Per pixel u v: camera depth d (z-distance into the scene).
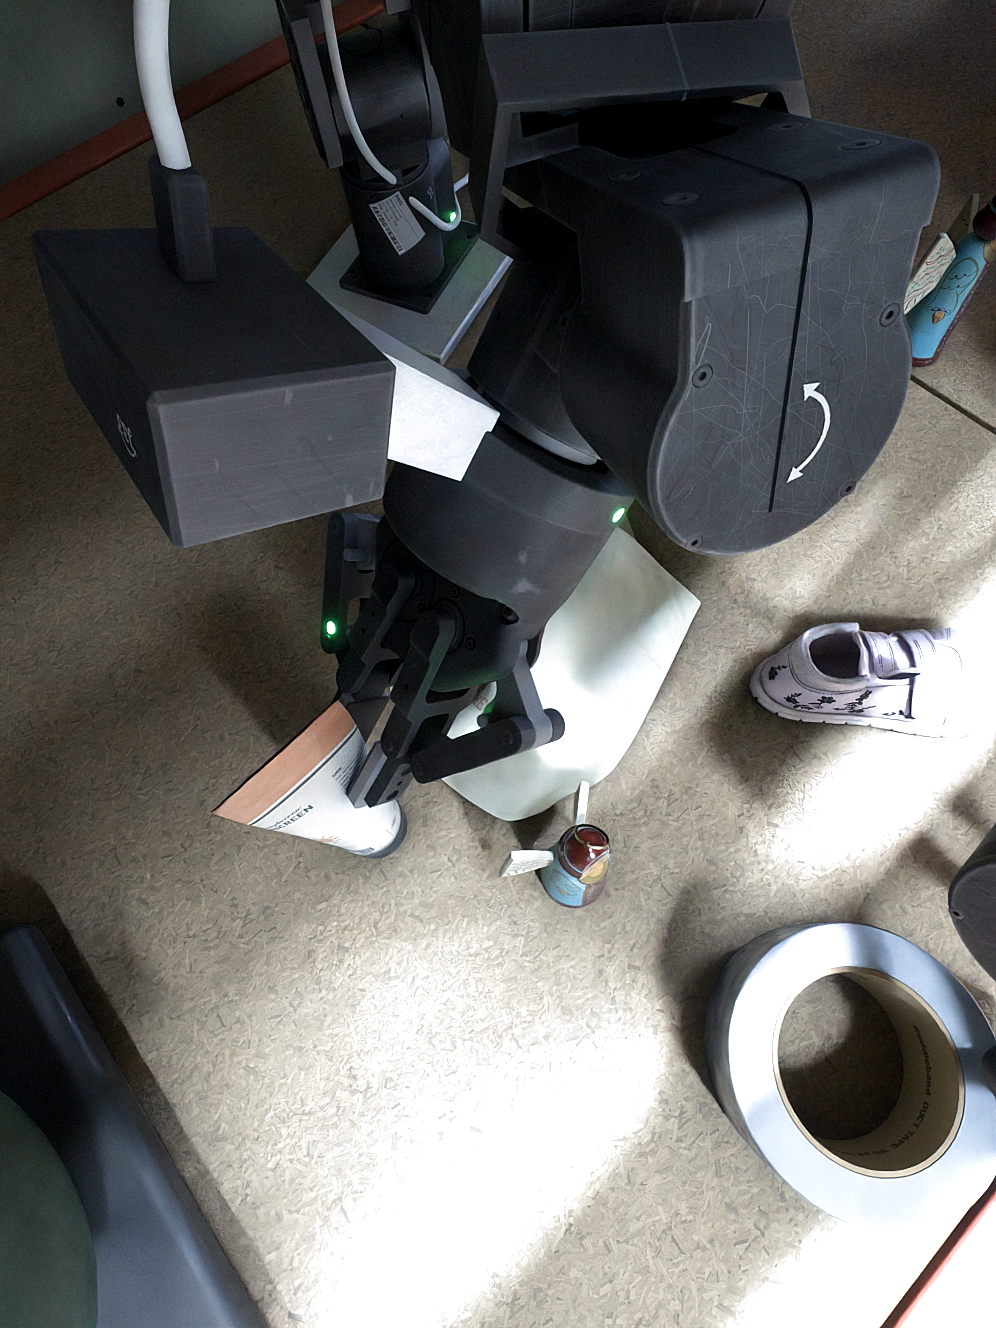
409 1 0.392
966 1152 0.286
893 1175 0.284
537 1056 0.349
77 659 0.448
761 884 0.374
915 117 0.603
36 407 0.532
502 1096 0.344
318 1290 0.319
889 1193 0.282
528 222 0.180
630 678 0.413
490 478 0.193
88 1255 0.268
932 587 0.434
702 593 0.441
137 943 0.380
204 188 0.123
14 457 0.514
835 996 0.352
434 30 0.154
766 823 0.386
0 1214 0.242
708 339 0.120
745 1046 0.304
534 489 0.193
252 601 0.457
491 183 0.144
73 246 0.134
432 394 0.167
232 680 0.436
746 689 0.416
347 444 0.136
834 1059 0.342
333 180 0.613
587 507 0.200
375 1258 0.322
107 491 0.498
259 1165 0.338
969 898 0.176
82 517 0.490
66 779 0.418
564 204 0.148
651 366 0.133
